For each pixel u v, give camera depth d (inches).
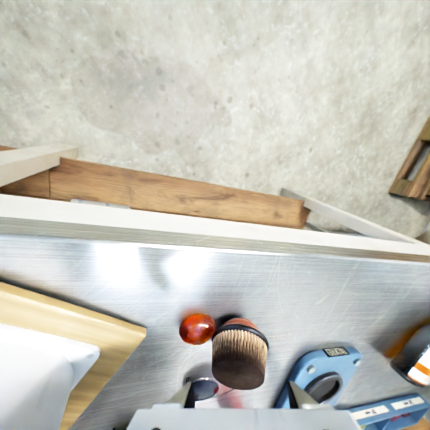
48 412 6.46
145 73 34.21
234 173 45.16
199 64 35.80
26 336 7.04
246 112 40.99
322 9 37.99
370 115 49.06
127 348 8.73
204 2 33.00
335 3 38.24
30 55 30.00
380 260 12.29
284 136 45.10
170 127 38.25
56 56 30.70
